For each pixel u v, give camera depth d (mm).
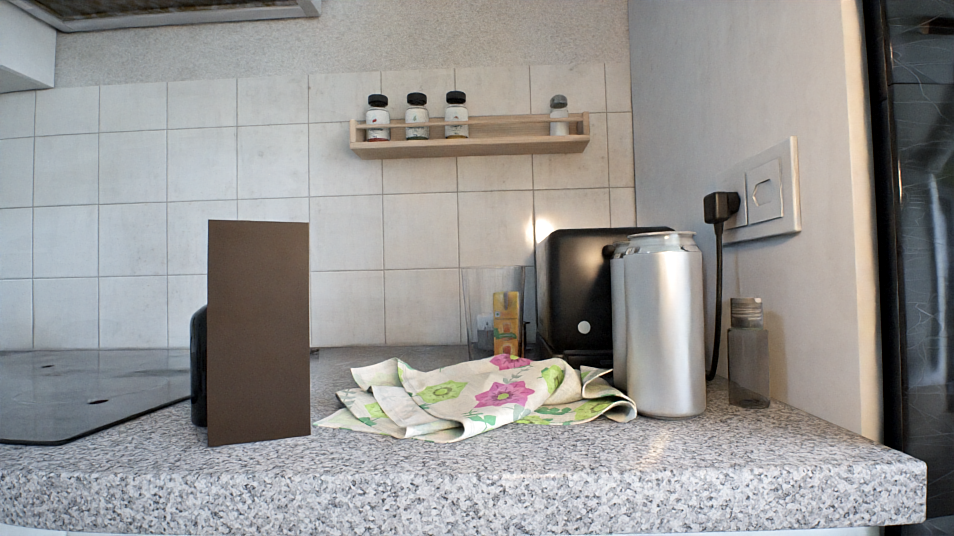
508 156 904
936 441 294
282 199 916
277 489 286
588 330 558
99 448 339
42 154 933
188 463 308
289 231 366
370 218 909
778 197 415
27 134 936
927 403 295
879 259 342
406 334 902
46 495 291
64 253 927
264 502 286
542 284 666
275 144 919
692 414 373
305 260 369
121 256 923
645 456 304
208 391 339
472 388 448
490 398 420
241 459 315
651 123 784
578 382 429
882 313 337
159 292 919
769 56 436
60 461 312
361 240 909
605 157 898
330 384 556
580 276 562
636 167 878
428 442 343
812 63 376
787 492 277
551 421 383
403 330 902
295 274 366
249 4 874
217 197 920
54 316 924
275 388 356
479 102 908
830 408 365
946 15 300
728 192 487
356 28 926
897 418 324
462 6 920
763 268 458
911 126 299
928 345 296
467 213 904
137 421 409
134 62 938
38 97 937
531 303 896
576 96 903
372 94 853
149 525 288
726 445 319
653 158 780
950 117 299
